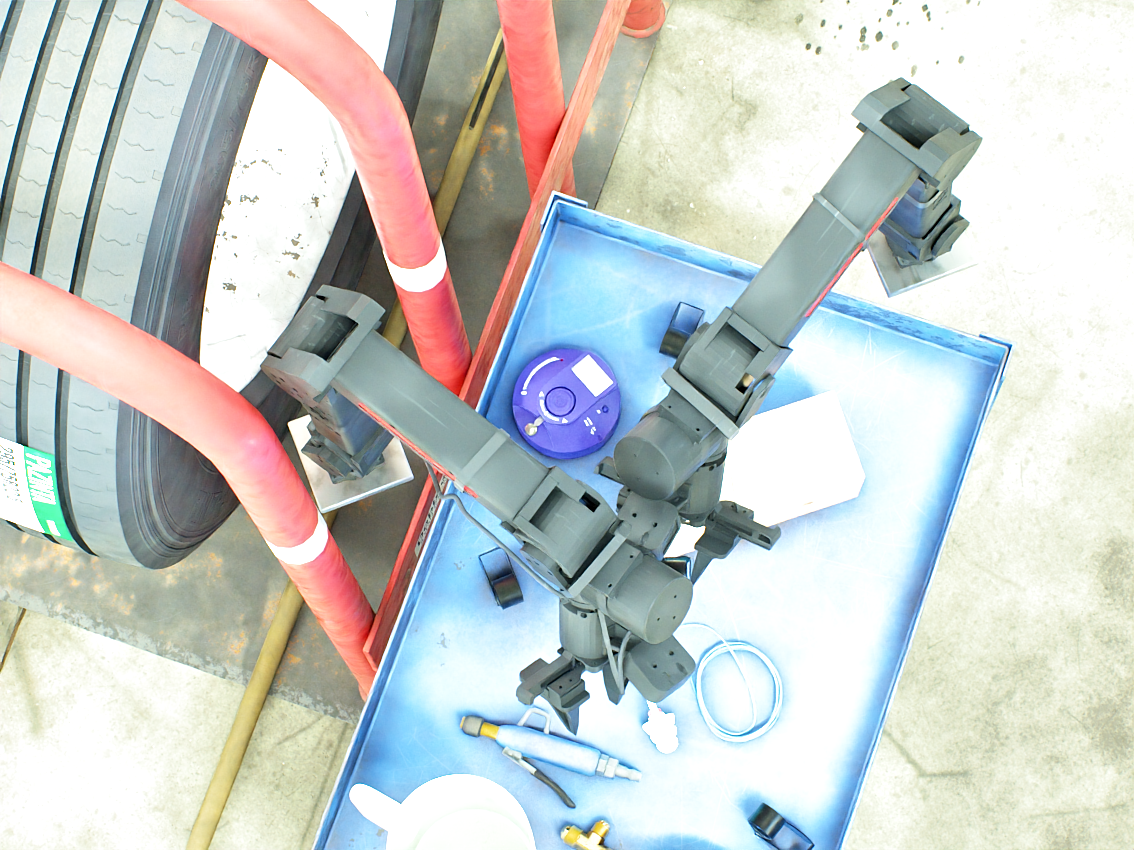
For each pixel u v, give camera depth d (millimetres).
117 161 2667
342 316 2335
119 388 2237
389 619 3152
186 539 3135
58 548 3557
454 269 3632
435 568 2697
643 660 2376
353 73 2369
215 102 2690
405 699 2667
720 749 2645
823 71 3689
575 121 3282
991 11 3703
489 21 3716
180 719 3504
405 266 2783
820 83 3685
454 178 3628
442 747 2654
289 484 2493
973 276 3613
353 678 3503
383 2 3346
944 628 3501
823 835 2622
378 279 3632
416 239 2714
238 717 3473
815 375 2733
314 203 3420
